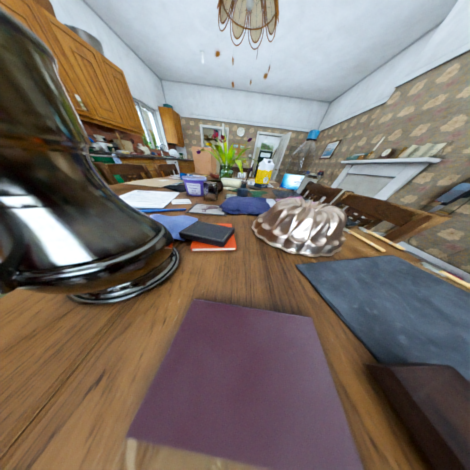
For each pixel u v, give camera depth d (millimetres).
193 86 3043
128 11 1617
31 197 76
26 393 89
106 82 1640
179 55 2224
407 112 1383
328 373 104
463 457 66
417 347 133
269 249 273
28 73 56
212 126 3588
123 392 93
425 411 78
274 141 7226
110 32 1873
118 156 1572
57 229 87
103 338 118
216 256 236
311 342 122
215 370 100
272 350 114
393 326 149
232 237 284
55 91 66
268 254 257
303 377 101
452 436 71
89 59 1449
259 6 882
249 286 185
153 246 137
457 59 1089
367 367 118
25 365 100
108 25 1827
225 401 87
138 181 752
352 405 98
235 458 71
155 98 2916
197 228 271
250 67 2321
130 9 1591
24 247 84
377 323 151
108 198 109
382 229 1573
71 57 1309
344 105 2676
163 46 2077
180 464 73
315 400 91
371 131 1757
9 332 116
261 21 934
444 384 90
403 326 151
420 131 1254
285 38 1738
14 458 70
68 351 109
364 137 1849
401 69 1710
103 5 1580
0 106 53
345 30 1564
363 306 169
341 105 2767
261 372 101
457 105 1051
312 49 1852
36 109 61
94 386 94
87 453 73
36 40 57
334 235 259
